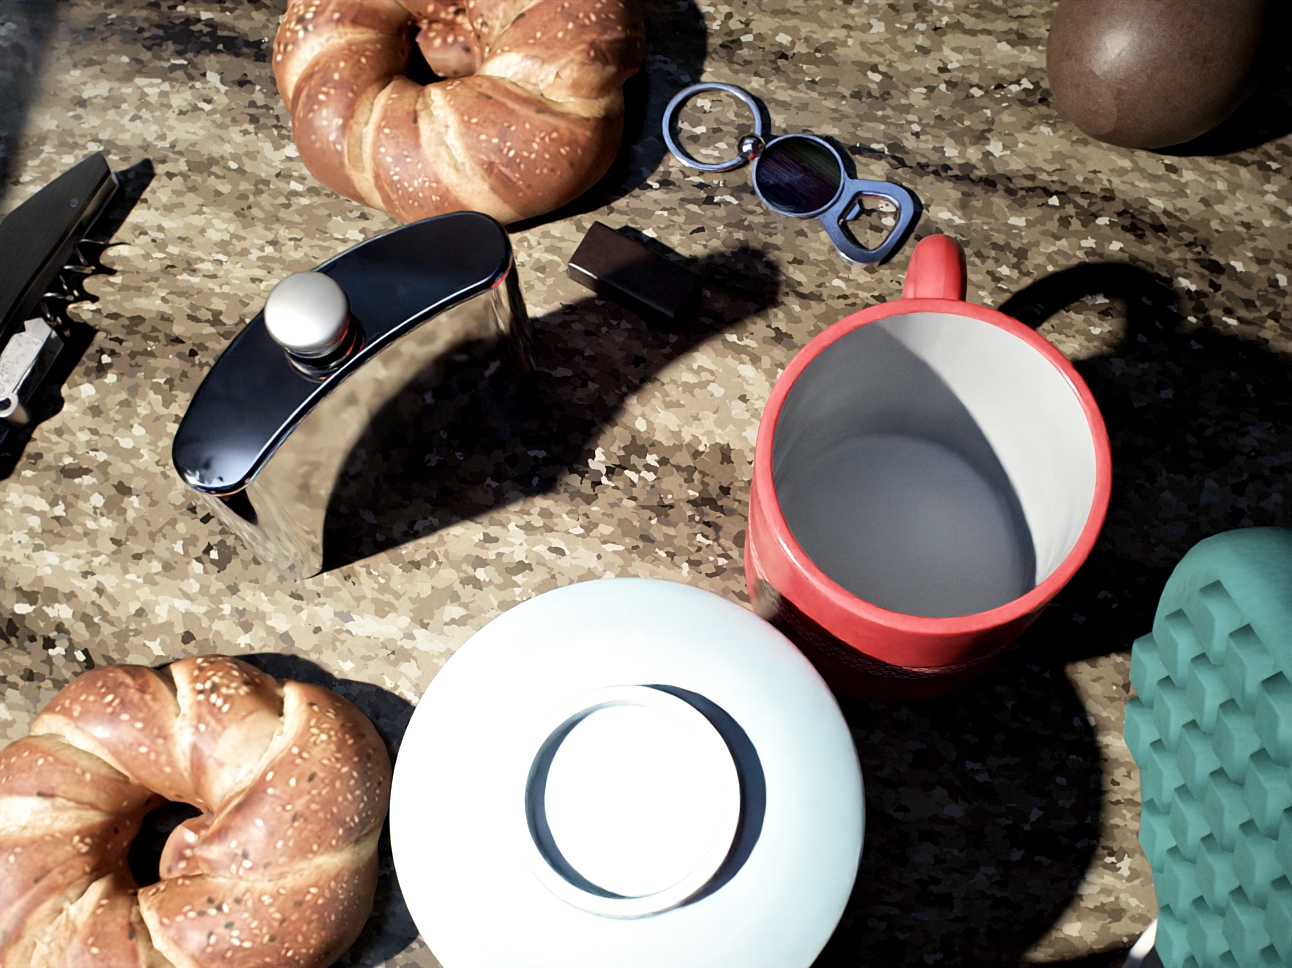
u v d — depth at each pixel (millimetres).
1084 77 473
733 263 506
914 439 483
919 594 474
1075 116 485
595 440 492
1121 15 464
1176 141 485
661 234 508
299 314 398
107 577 484
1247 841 66
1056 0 527
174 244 511
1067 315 499
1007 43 523
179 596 482
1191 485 484
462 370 451
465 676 390
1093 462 391
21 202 516
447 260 416
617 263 494
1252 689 65
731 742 381
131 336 503
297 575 477
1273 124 514
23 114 524
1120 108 472
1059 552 415
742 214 510
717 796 375
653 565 481
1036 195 509
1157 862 78
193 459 403
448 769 382
